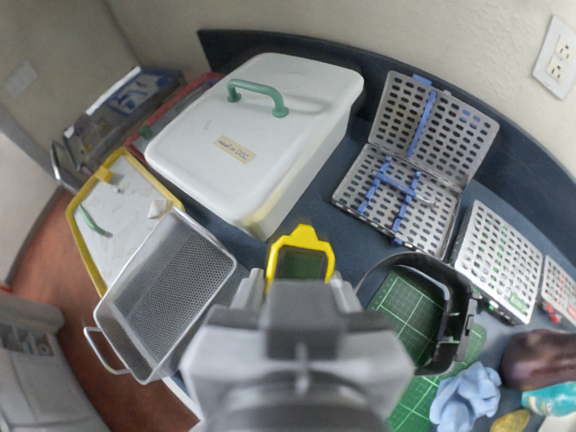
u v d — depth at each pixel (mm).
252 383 64
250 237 366
